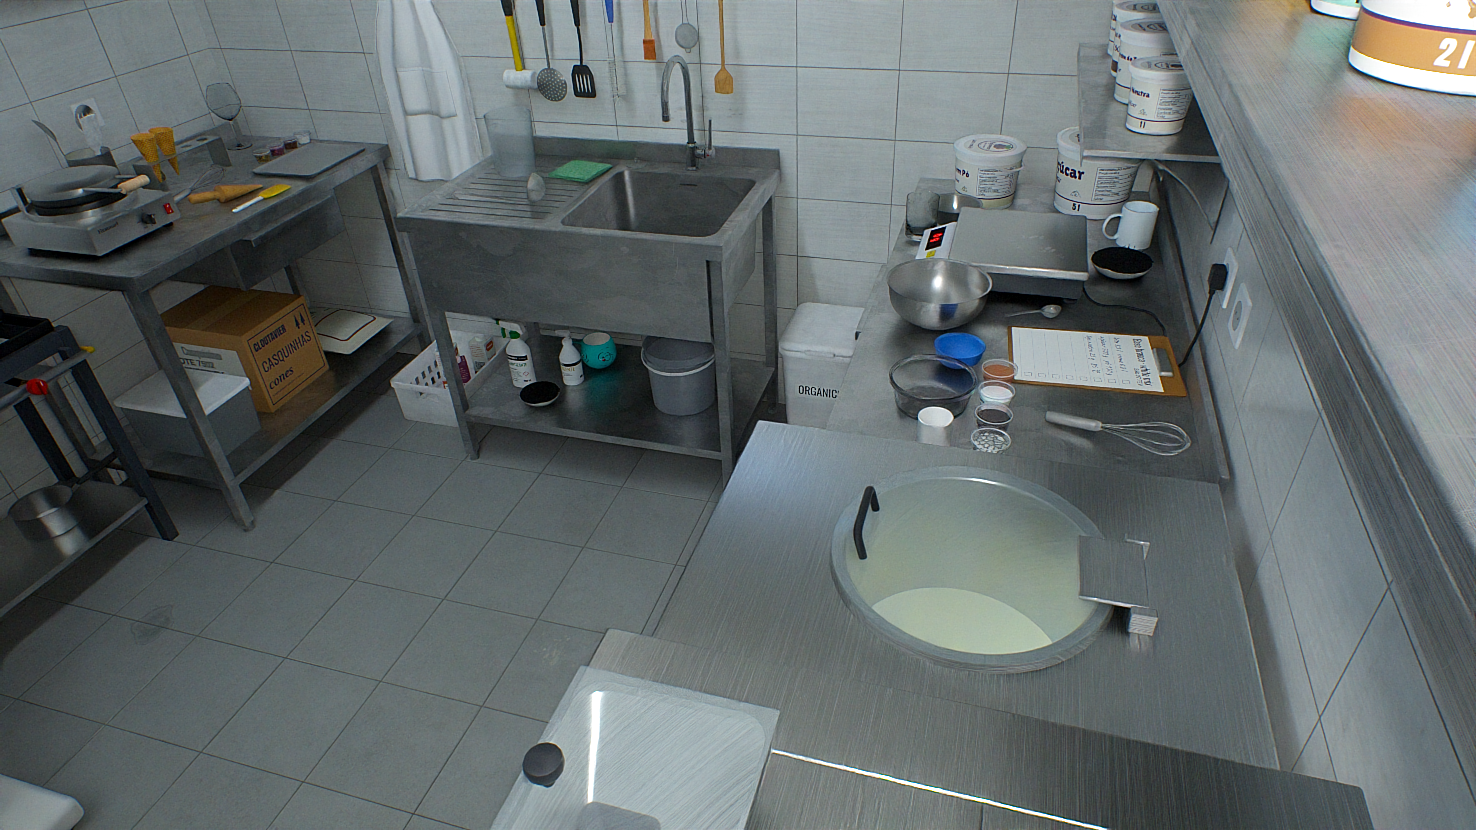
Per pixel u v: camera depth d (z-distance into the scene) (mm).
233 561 2713
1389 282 322
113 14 2818
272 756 2140
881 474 1359
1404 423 254
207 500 2965
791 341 2717
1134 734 969
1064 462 1509
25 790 1976
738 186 2745
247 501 2952
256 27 3062
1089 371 1734
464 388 3166
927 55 2486
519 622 2463
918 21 2444
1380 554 879
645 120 2838
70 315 2816
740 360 3186
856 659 1069
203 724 2224
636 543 2709
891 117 2609
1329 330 321
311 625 2484
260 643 2437
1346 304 311
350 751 2142
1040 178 2583
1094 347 1807
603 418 2917
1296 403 1173
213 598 2586
